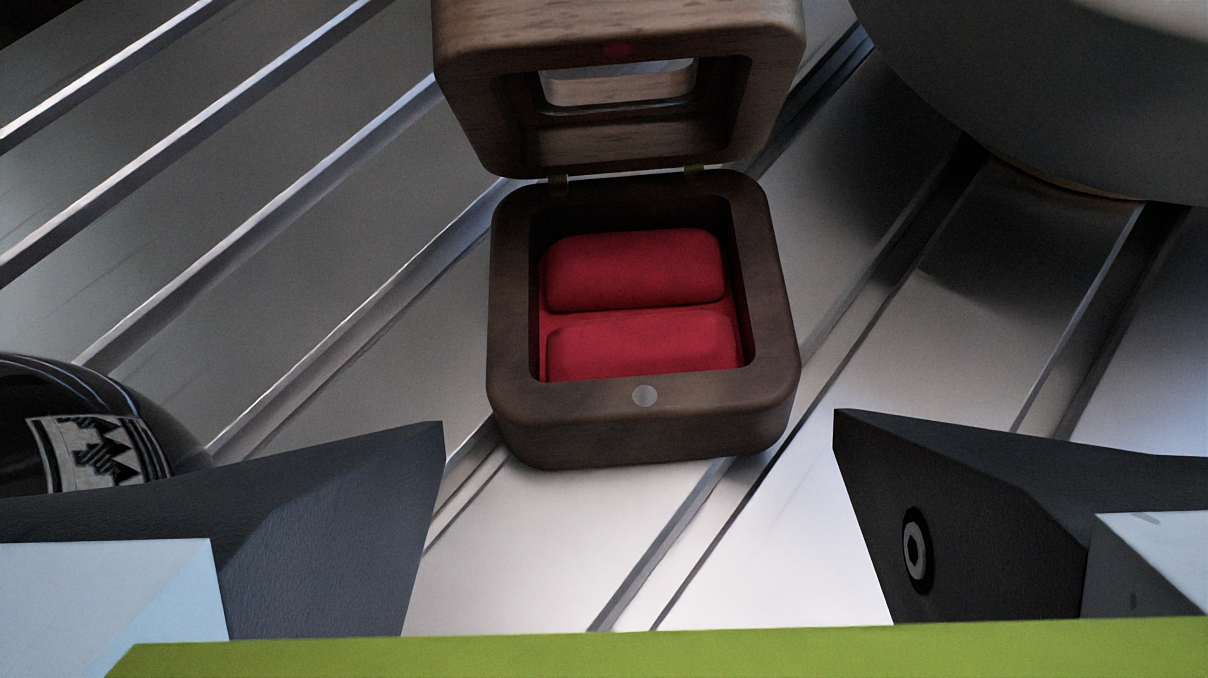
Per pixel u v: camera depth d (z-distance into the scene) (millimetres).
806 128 230
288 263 215
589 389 162
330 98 249
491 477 180
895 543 87
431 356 197
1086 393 183
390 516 87
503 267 180
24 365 136
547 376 176
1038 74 149
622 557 168
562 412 160
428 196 225
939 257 204
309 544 65
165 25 275
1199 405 178
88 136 247
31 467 116
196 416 192
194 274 217
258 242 229
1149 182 162
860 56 263
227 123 257
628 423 161
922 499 78
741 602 162
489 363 167
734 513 172
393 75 253
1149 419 177
